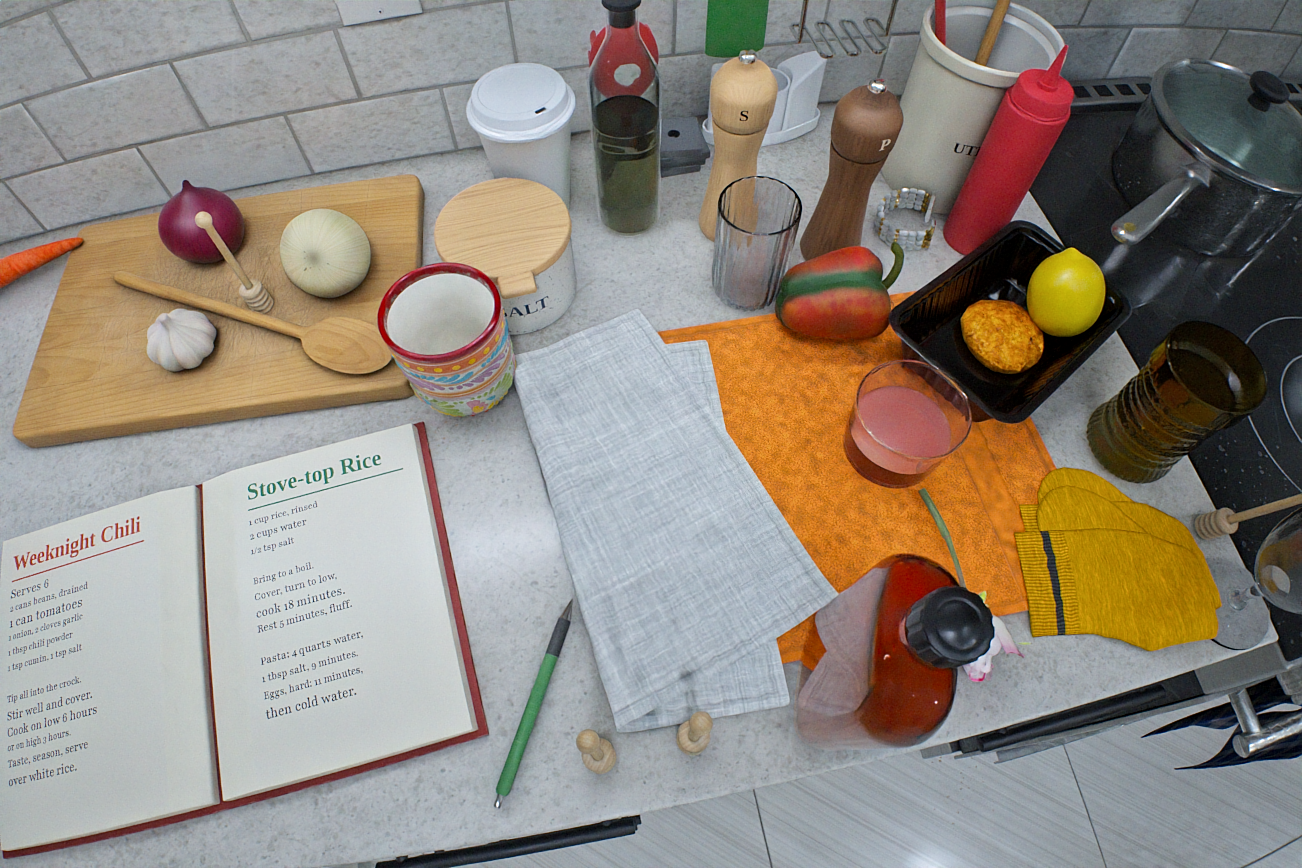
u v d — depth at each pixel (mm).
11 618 482
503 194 585
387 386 567
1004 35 611
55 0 495
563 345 606
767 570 508
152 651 470
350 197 668
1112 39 736
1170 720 1294
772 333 610
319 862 423
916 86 606
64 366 580
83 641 474
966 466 548
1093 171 715
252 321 584
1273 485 540
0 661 466
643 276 646
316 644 475
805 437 561
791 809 1243
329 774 446
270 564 501
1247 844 1173
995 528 523
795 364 594
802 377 588
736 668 476
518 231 565
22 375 603
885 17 677
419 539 513
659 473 545
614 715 458
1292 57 781
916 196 667
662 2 627
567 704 471
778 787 1261
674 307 629
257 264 630
